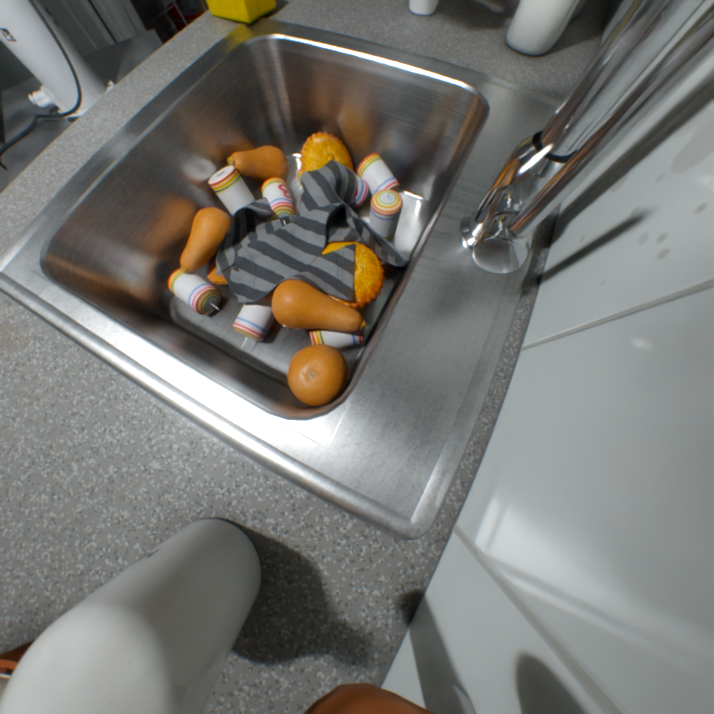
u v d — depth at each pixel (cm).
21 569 14.8
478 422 17.0
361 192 38.0
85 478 16.3
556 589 7.7
